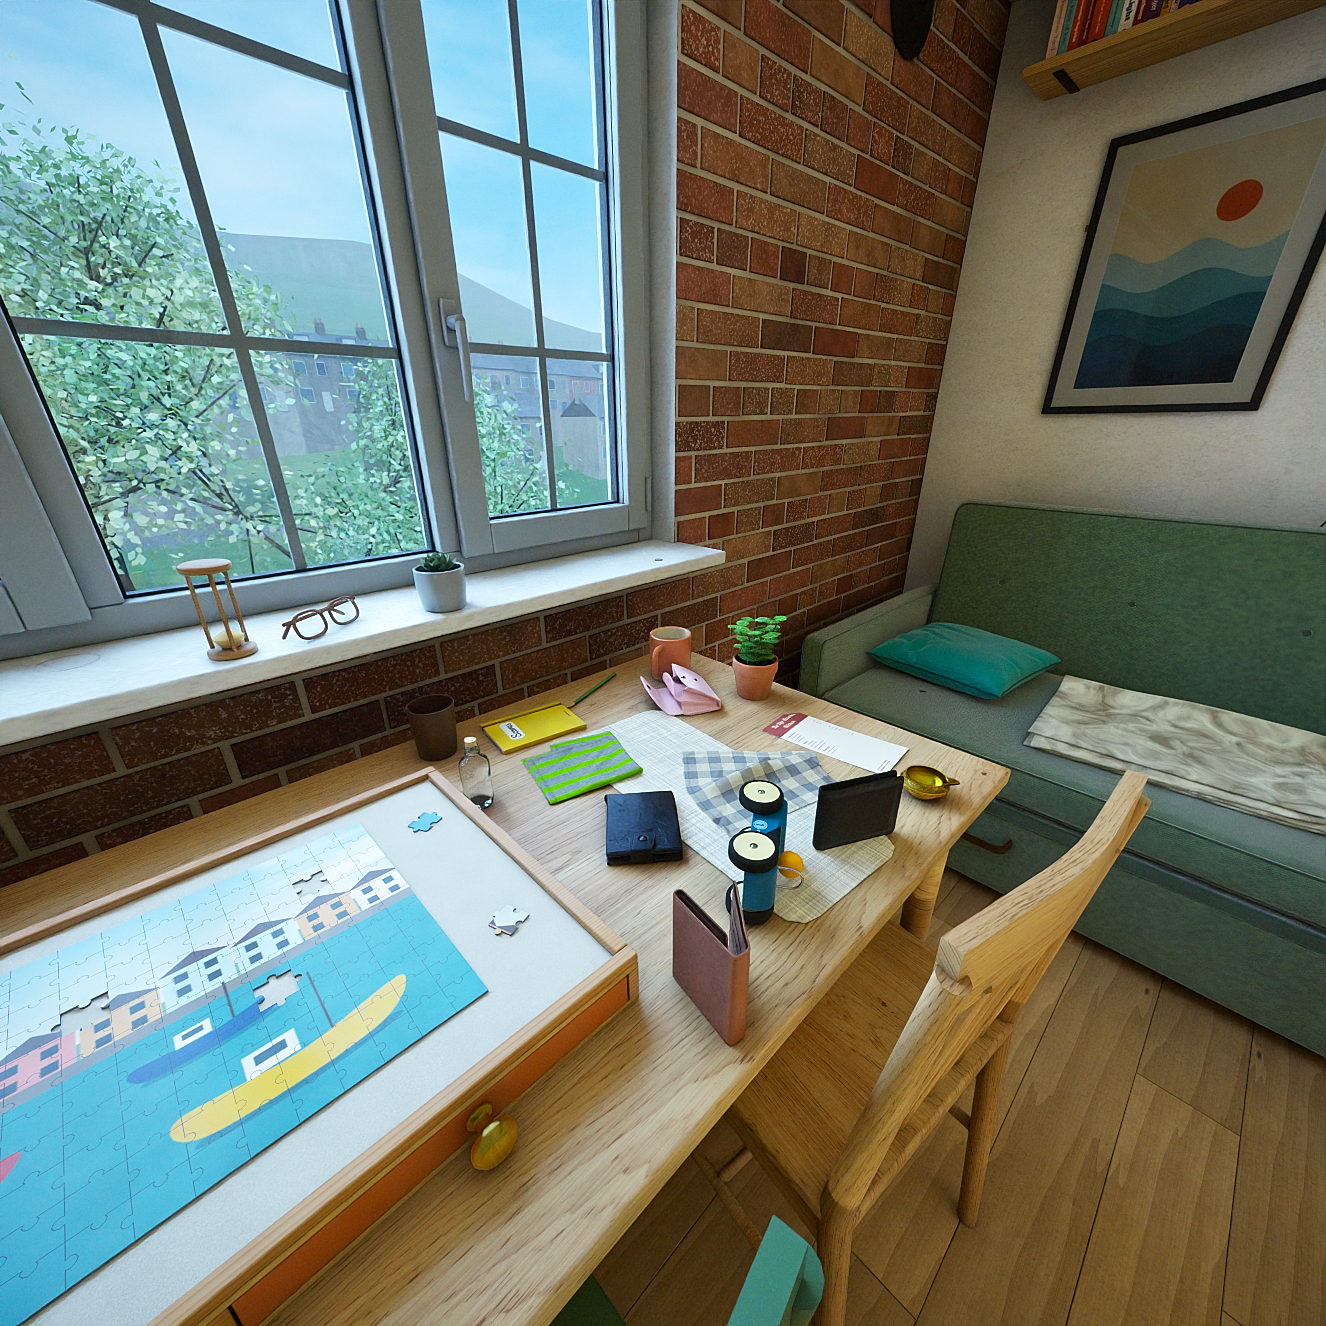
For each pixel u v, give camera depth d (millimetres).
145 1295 336
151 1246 354
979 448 2169
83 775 817
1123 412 1847
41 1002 494
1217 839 1213
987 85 1837
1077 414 1942
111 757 836
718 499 1543
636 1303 904
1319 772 1357
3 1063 450
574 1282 378
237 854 648
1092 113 1736
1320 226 1501
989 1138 910
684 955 529
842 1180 588
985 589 2078
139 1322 327
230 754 935
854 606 2259
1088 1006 1341
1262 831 1218
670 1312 896
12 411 731
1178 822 1256
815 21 1308
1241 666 1657
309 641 851
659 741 955
